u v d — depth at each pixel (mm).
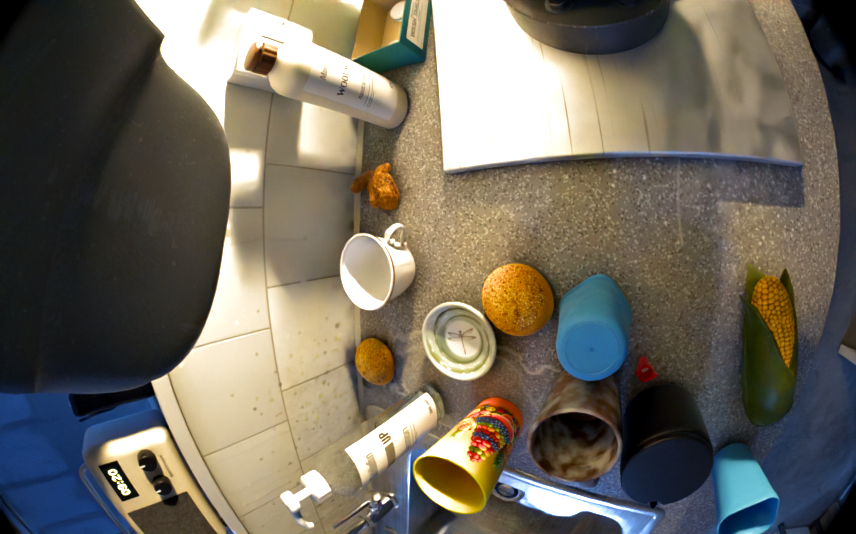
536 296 240
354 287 345
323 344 389
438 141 312
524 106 230
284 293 328
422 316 361
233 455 269
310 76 212
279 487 328
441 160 313
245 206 269
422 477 237
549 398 210
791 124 70
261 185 280
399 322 386
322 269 373
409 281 328
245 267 280
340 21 300
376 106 290
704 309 167
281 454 334
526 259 272
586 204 228
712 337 162
